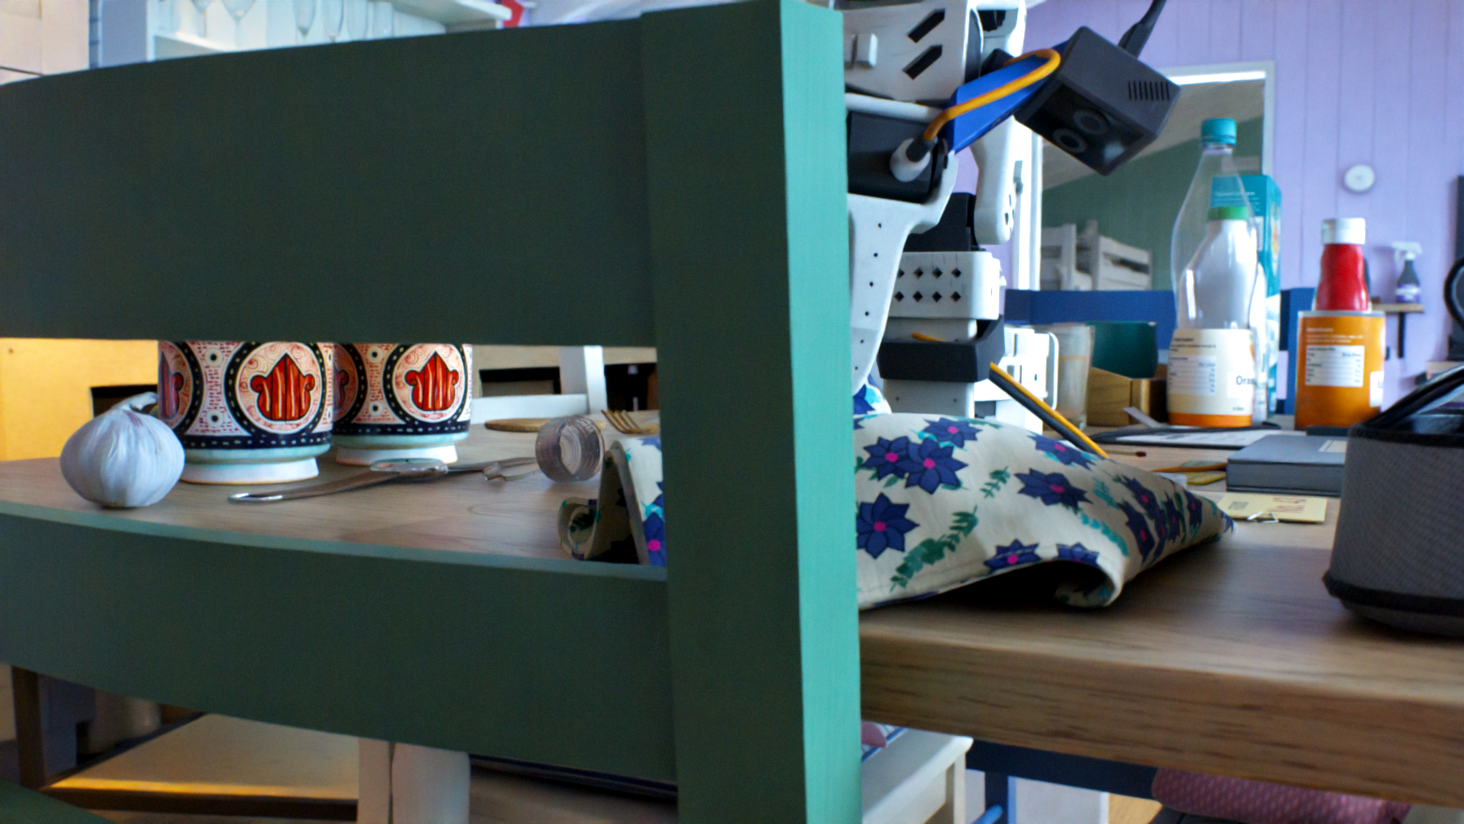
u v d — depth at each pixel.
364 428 0.775
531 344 0.323
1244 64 5.021
